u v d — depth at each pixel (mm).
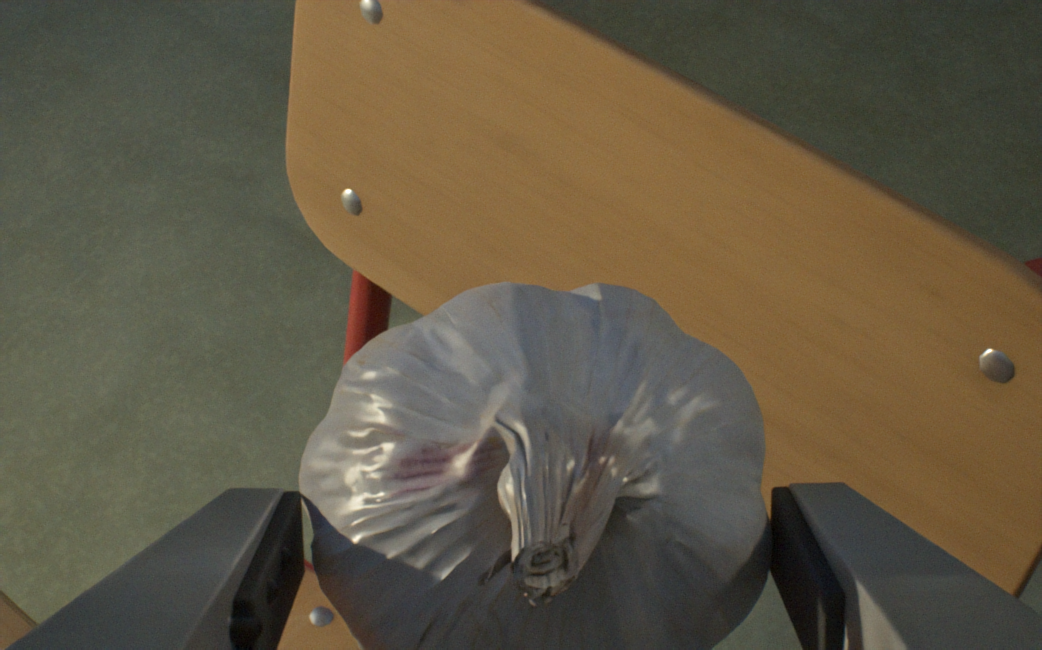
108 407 1305
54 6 1641
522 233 566
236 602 138
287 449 1278
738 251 505
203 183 1469
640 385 155
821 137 1500
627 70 500
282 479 1259
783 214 486
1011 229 1424
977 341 460
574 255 554
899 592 129
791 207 483
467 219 581
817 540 152
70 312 1371
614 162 522
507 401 150
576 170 534
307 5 584
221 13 1626
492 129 551
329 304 1374
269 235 1426
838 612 138
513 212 564
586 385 154
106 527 1230
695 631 157
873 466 509
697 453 154
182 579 134
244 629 136
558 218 551
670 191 512
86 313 1370
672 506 151
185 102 1540
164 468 1266
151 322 1363
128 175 1477
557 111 528
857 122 1513
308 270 1399
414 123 576
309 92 607
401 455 154
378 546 153
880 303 477
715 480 156
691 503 152
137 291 1386
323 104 605
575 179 537
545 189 548
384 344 166
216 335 1353
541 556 140
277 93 1546
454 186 578
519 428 147
